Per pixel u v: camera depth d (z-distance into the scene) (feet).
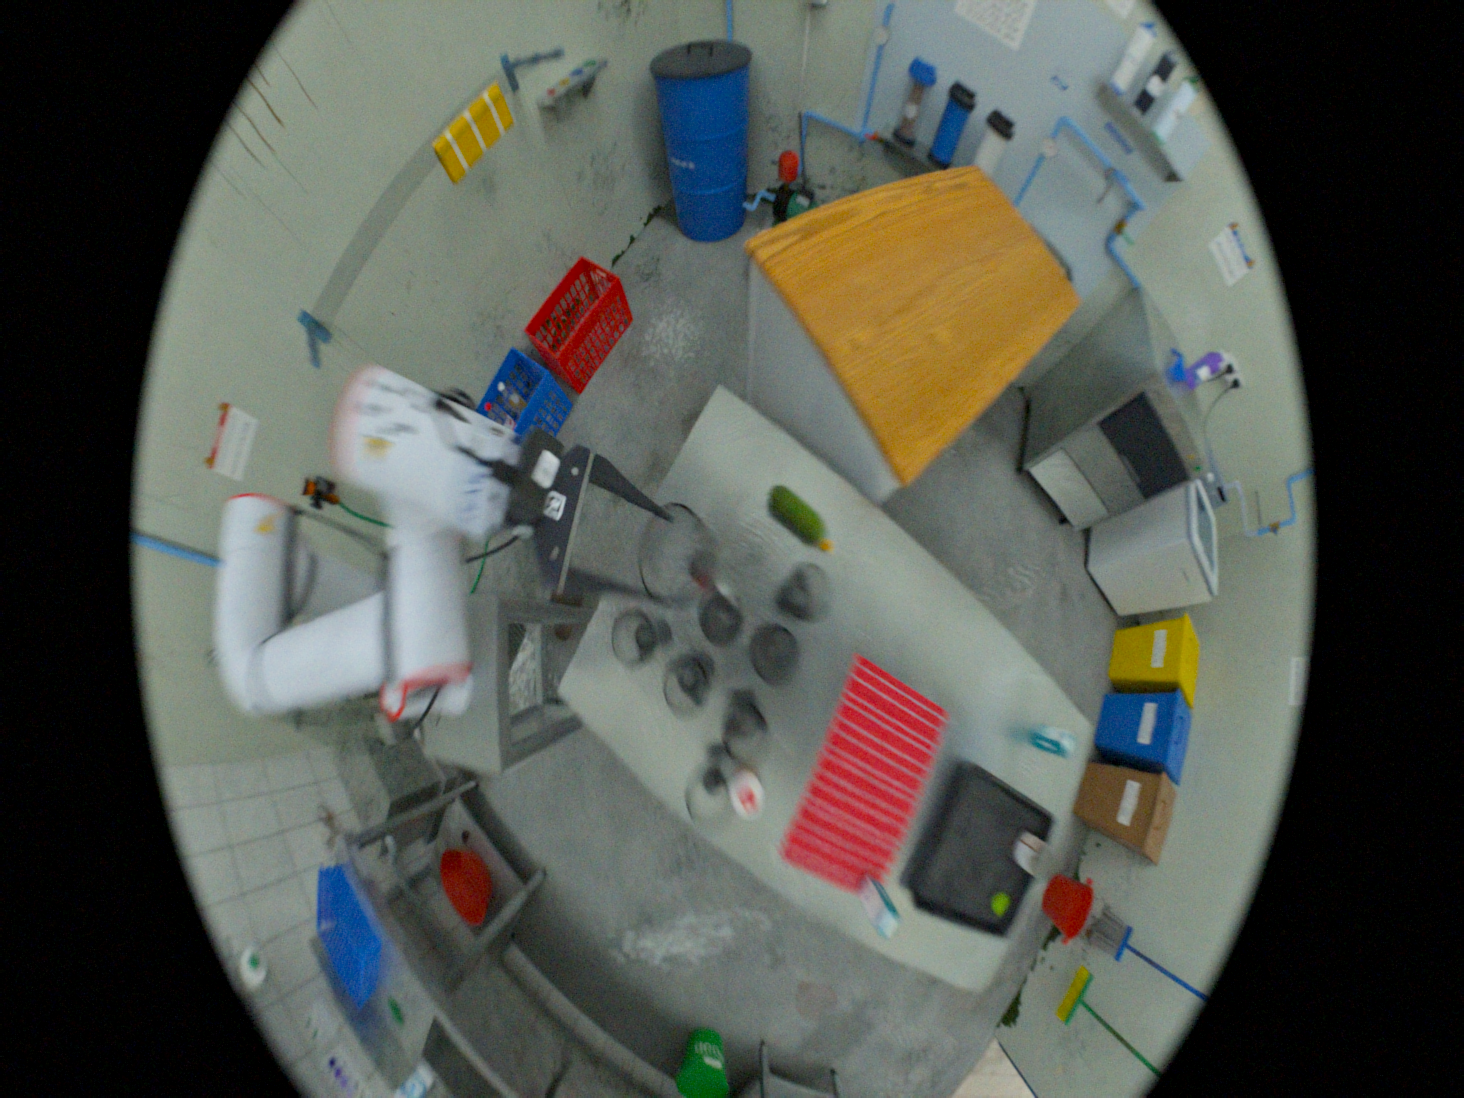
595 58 3.050
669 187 6.153
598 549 5.009
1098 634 4.191
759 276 2.458
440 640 0.730
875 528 2.203
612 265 6.044
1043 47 1.191
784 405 3.276
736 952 3.828
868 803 1.876
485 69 1.992
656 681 2.106
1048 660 4.247
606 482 0.946
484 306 3.992
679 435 5.262
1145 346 1.879
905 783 1.880
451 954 2.629
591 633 2.179
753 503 2.277
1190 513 2.006
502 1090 1.238
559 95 2.761
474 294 3.732
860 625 2.099
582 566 4.976
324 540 2.666
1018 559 4.603
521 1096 1.262
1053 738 1.604
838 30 2.742
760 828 1.907
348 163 1.267
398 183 1.933
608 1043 3.357
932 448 1.935
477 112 1.898
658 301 5.792
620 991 3.711
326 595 0.985
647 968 3.806
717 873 4.096
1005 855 1.682
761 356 3.235
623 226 5.720
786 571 2.186
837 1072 3.149
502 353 4.736
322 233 1.368
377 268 2.210
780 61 3.586
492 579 5.025
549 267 4.747
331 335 1.967
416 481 0.572
